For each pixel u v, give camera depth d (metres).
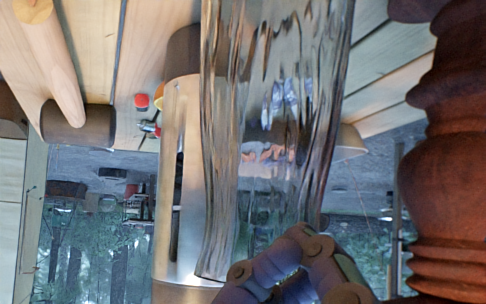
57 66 0.327
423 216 0.253
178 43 0.331
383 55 0.361
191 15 0.314
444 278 0.244
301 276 0.124
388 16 0.293
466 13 0.256
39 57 0.312
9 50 0.402
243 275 0.122
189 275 0.307
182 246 0.310
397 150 3.081
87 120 0.518
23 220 2.256
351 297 0.095
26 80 0.480
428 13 0.275
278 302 0.125
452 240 0.244
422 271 0.251
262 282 0.120
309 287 0.122
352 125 0.563
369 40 0.336
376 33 0.327
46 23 0.266
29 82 0.486
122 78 0.451
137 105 0.495
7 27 0.355
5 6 0.321
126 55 0.392
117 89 0.486
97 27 0.343
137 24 0.334
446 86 0.248
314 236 0.118
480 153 0.236
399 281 2.987
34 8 0.263
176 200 0.379
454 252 0.241
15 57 0.417
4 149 3.020
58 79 0.352
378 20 0.309
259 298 0.123
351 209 8.461
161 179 0.334
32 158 2.381
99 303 26.165
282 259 0.116
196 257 0.307
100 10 0.317
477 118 0.249
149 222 5.237
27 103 0.569
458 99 0.251
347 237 11.103
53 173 6.171
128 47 0.375
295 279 0.125
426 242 0.251
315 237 0.118
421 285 0.248
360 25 0.315
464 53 0.254
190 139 0.315
